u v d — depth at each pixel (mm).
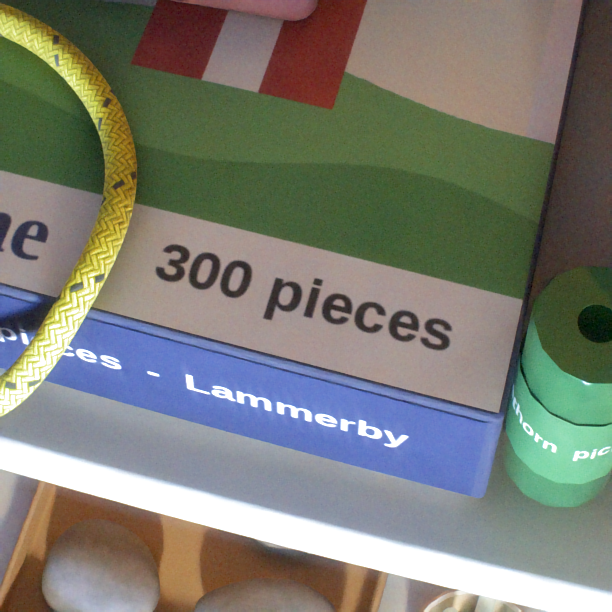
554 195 425
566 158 432
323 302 352
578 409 333
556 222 421
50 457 384
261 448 384
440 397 339
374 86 386
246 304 352
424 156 374
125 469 381
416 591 682
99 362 368
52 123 379
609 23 460
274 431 370
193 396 368
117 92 384
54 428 387
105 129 368
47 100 383
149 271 356
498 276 356
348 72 388
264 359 345
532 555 369
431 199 367
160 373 363
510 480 379
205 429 387
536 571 367
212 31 395
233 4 395
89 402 391
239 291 353
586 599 367
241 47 392
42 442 385
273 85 386
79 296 344
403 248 360
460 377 342
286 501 376
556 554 369
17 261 358
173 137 377
